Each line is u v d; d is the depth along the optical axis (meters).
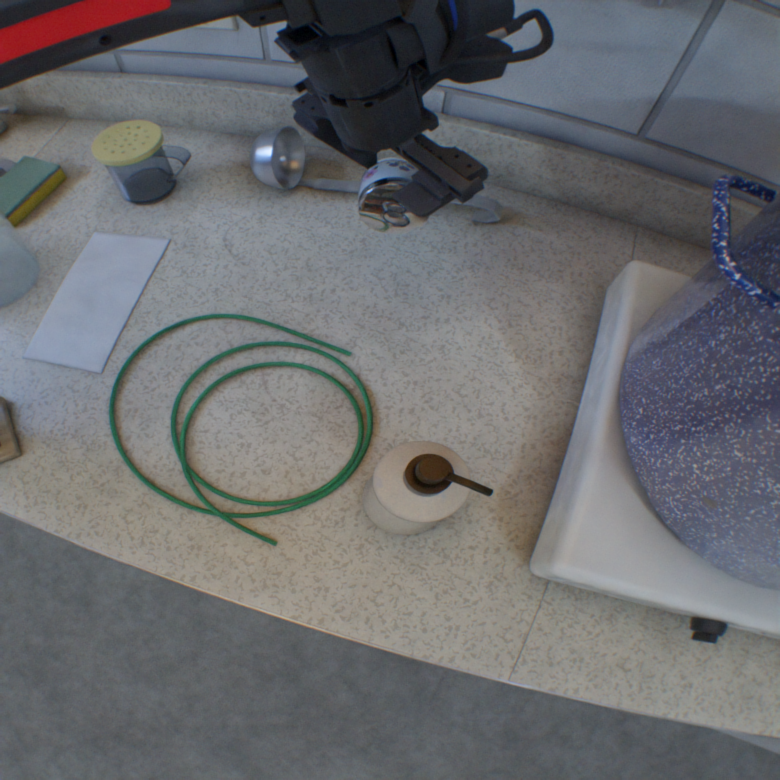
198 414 0.554
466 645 0.468
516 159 0.566
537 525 0.497
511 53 0.267
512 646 0.464
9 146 0.710
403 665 1.265
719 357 0.285
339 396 0.550
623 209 0.576
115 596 1.364
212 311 0.590
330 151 0.654
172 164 0.666
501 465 0.517
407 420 0.537
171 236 0.627
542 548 0.448
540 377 0.542
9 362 0.590
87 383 0.574
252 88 0.585
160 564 0.510
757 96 0.371
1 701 1.288
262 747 1.222
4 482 0.546
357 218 0.616
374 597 0.488
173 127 0.690
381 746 1.204
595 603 0.470
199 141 0.677
